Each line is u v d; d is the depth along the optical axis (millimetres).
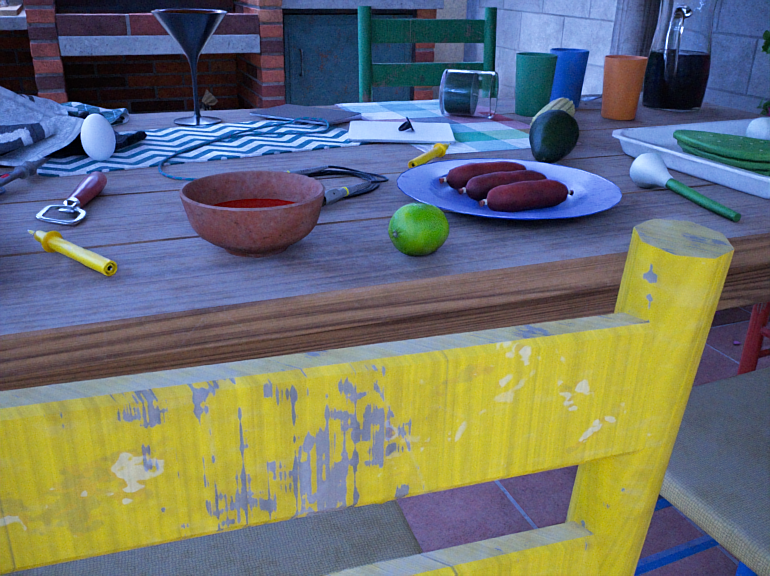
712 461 887
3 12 3174
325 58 3736
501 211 785
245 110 1341
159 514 244
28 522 231
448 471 275
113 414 225
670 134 1124
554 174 903
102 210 783
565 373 273
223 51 3442
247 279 619
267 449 247
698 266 264
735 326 2302
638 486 314
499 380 265
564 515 1482
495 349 260
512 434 277
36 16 3117
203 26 1141
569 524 338
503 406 271
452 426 267
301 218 640
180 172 933
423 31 1969
